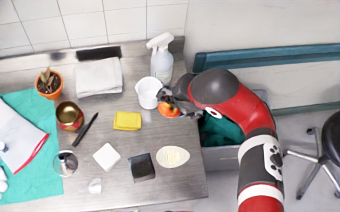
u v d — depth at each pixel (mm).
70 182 1329
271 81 2026
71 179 1334
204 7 1360
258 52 1675
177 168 1378
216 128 1933
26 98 1451
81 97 1462
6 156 1320
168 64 1369
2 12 1179
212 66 1735
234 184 2296
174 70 1546
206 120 1929
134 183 1345
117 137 1412
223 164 2176
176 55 1576
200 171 1379
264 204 641
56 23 1294
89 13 1278
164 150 1394
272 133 832
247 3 1369
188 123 1454
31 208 1277
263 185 680
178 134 1433
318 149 2302
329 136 1861
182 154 1392
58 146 1380
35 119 1417
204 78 867
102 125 1428
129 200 1318
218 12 1399
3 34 1288
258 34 1577
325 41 1702
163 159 1379
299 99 2330
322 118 2521
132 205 1311
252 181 693
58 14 1251
